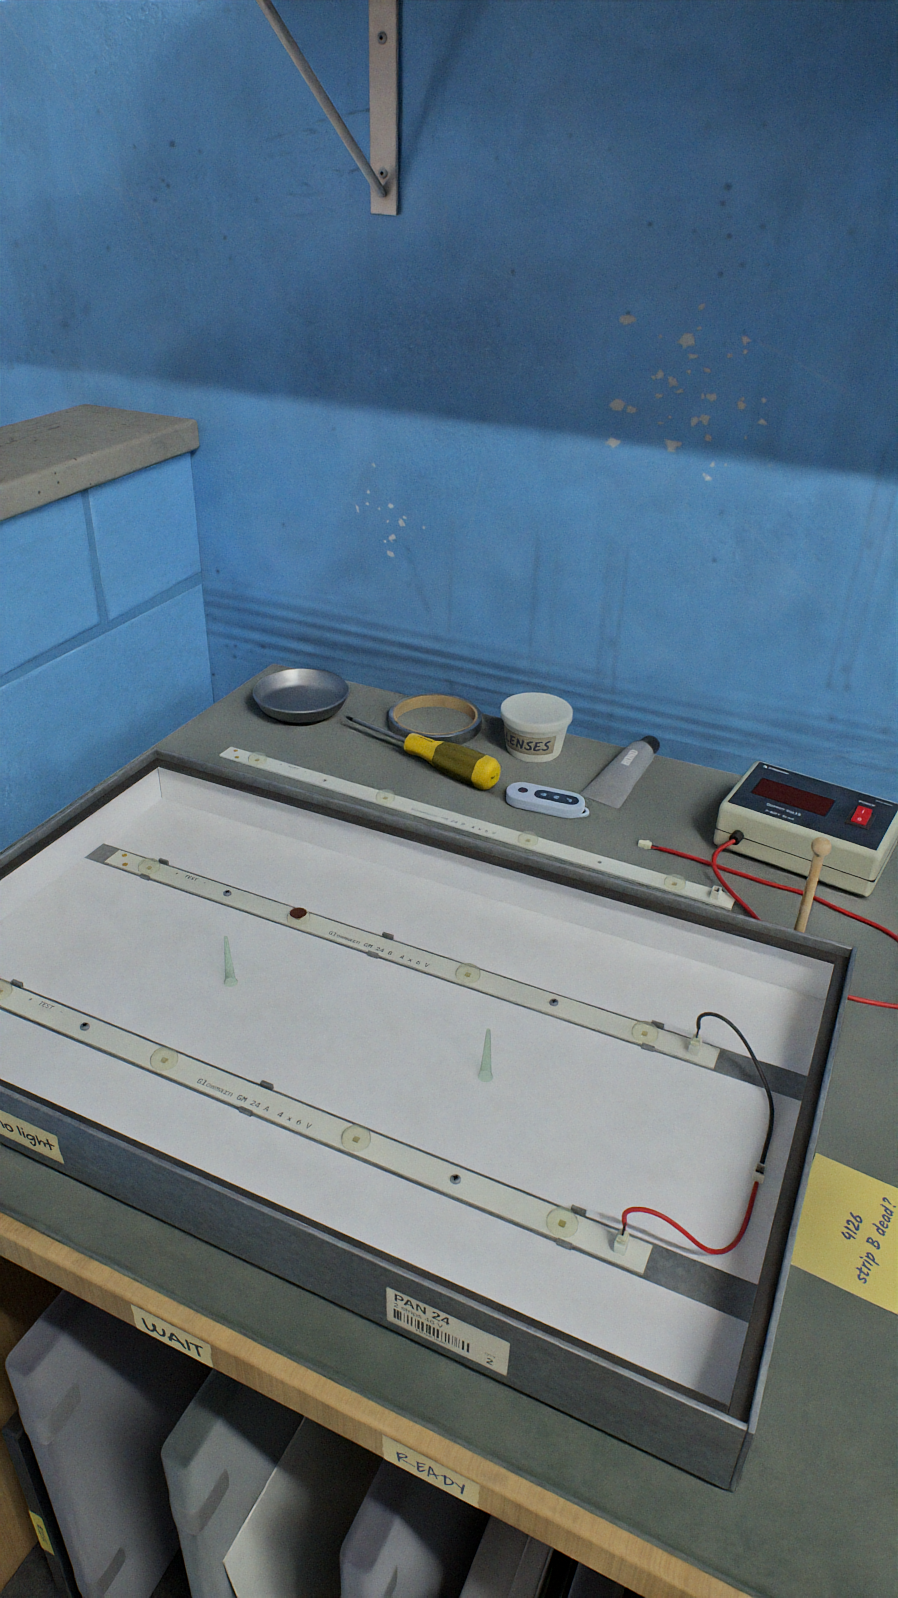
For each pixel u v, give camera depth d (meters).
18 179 1.002
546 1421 0.468
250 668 1.167
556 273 0.834
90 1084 0.615
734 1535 0.432
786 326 0.782
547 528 0.939
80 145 0.958
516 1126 0.597
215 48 0.865
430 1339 0.484
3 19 0.933
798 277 0.764
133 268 0.994
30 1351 0.773
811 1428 0.468
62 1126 0.540
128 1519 0.962
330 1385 0.487
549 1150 0.583
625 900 0.713
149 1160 0.517
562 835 0.859
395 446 0.965
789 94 0.716
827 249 0.748
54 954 0.710
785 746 0.940
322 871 0.797
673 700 0.966
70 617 0.965
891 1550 0.429
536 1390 0.466
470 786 0.920
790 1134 0.596
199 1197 0.514
